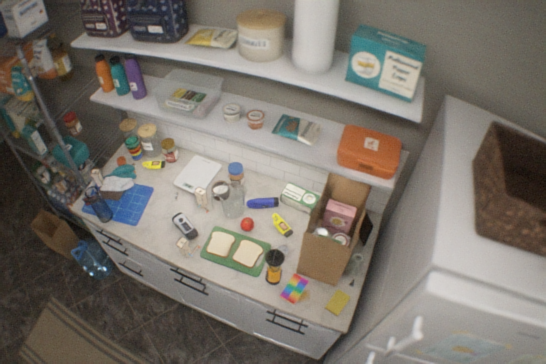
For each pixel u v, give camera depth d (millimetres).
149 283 2199
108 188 1644
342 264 1246
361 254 1501
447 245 659
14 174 3018
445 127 889
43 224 2391
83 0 1071
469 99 995
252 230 1583
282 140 1280
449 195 739
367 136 1175
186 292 1923
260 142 1274
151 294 2312
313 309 1353
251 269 1455
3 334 1990
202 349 2082
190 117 1365
